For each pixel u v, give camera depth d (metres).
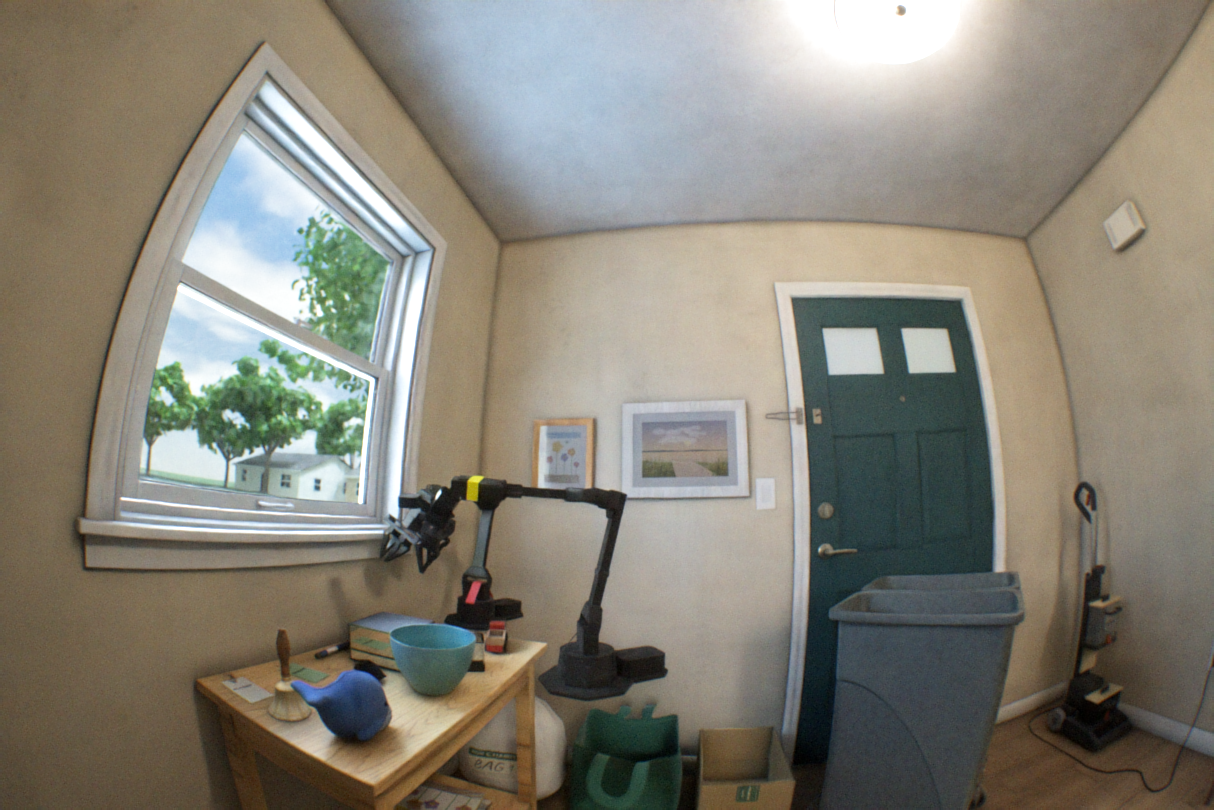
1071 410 1.288
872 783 0.678
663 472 1.678
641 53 1.047
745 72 1.075
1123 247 0.810
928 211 1.553
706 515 1.616
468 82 1.142
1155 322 0.699
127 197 0.403
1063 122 0.770
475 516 1.781
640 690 1.495
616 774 1.131
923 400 1.517
